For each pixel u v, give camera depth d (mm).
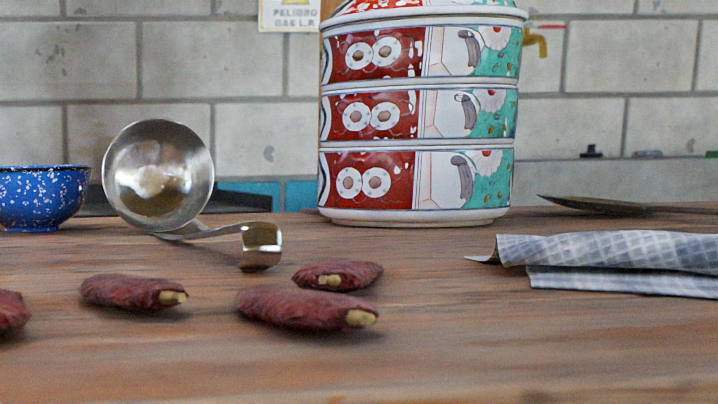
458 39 719
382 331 339
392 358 295
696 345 306
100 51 2612
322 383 266
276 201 2751
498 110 741
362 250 608
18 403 251
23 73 2600
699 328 333
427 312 376
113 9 2596
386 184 751
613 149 2843
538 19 2745
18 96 2610
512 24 735
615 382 264
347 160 771
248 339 329
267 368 285
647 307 377
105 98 2640
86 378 277
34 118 2628
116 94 2640
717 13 2801
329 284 404
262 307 345
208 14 2629
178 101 2669
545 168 2173
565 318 357
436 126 732
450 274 484
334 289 405
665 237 438
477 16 720
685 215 842
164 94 2656
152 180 779
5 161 2641
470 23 718
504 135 751
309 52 2682
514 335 327
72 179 773
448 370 278
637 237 442
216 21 2639
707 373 269
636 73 2805
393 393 257
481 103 732
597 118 2818
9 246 678
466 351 303
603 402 264
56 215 780
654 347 304
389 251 599
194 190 771
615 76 2799
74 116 2635
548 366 281
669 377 267
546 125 2804
